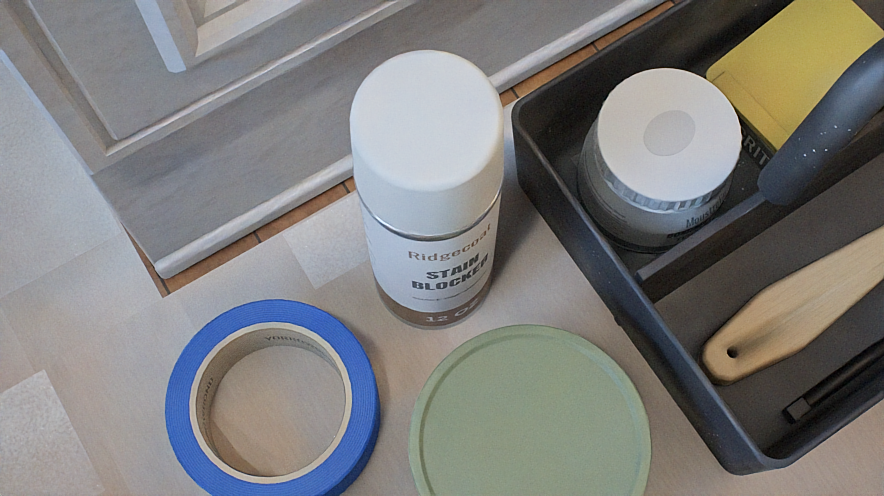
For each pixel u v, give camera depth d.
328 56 0.563
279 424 0.638
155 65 0.469
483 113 0.473
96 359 0.649
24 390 0.644
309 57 0.532
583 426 0.565
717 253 0.638
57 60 0.435
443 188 0.465
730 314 0.656
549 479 0.557
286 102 0.579
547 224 0.670
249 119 0.573
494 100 0.475
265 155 0.615
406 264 0.551
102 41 0.436
